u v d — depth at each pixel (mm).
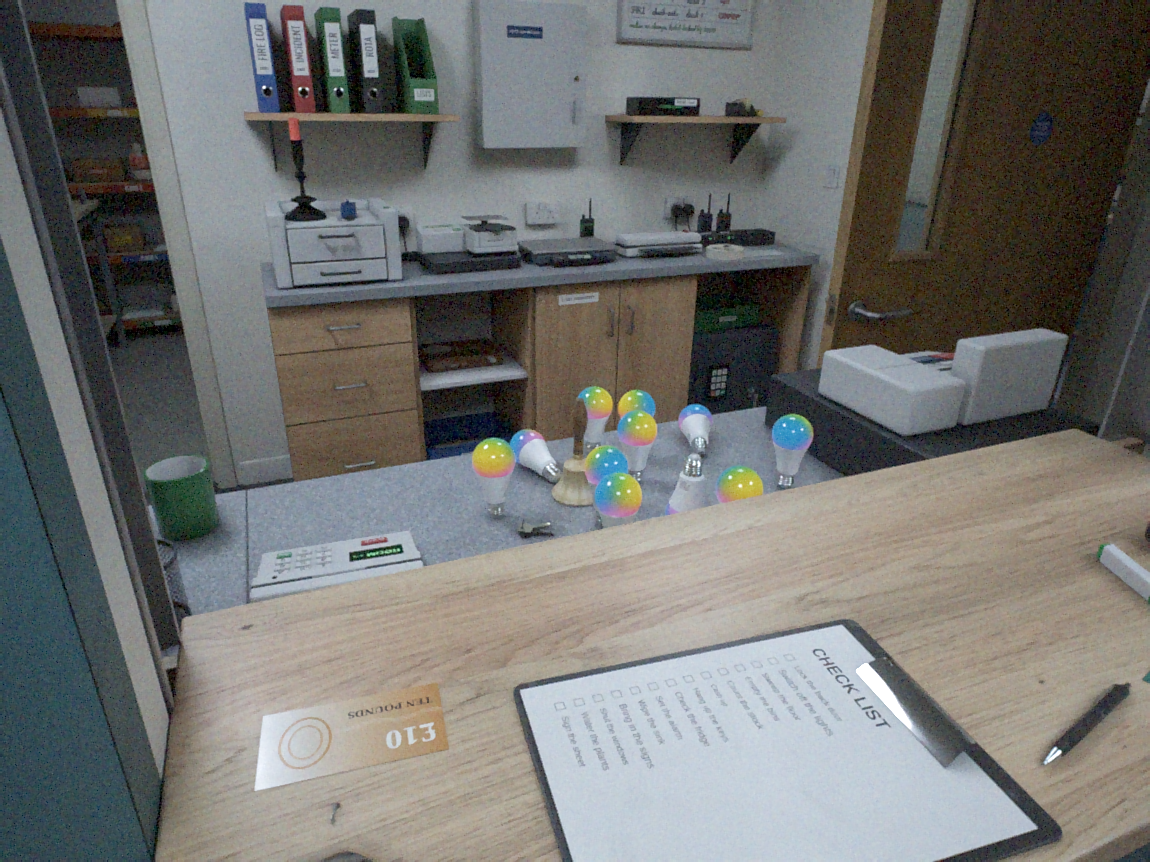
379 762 520
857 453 1177
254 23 2251
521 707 566
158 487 974
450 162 2863
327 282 2386
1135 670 617
